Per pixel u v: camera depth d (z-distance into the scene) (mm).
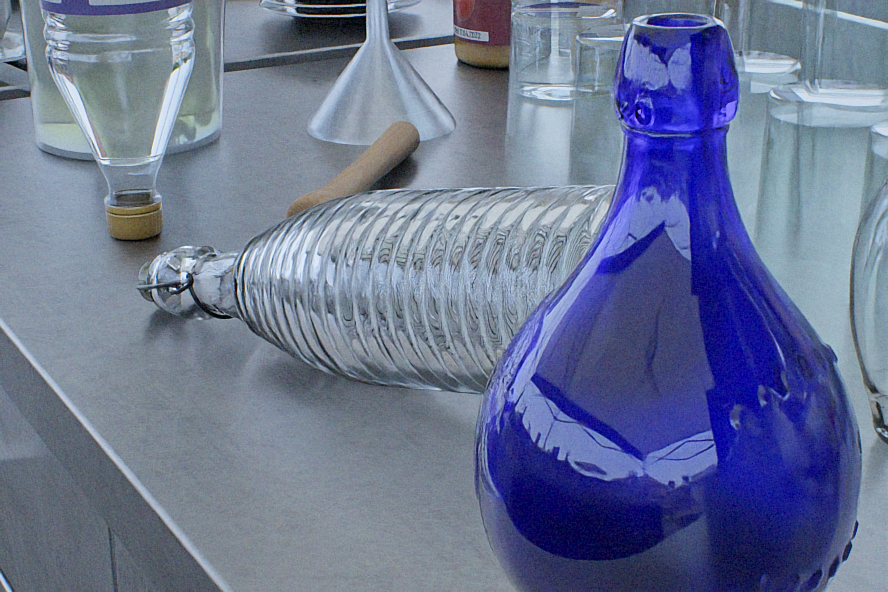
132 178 1135
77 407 790
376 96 1209
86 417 779
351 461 731
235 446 747
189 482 716
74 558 887
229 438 755
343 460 732
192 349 853
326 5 1552
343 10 1575
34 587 986
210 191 1104
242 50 1495
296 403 789
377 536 669
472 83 1364
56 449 828
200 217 1053
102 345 860
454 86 1356
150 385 812
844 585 627
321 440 751
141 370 829
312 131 1226
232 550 661
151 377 821
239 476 720
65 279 953
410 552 656
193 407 787
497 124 1245
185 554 669
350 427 763
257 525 679
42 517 937
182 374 824
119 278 953
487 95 1326
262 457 737
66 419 801
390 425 764
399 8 1590
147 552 716
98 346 859
